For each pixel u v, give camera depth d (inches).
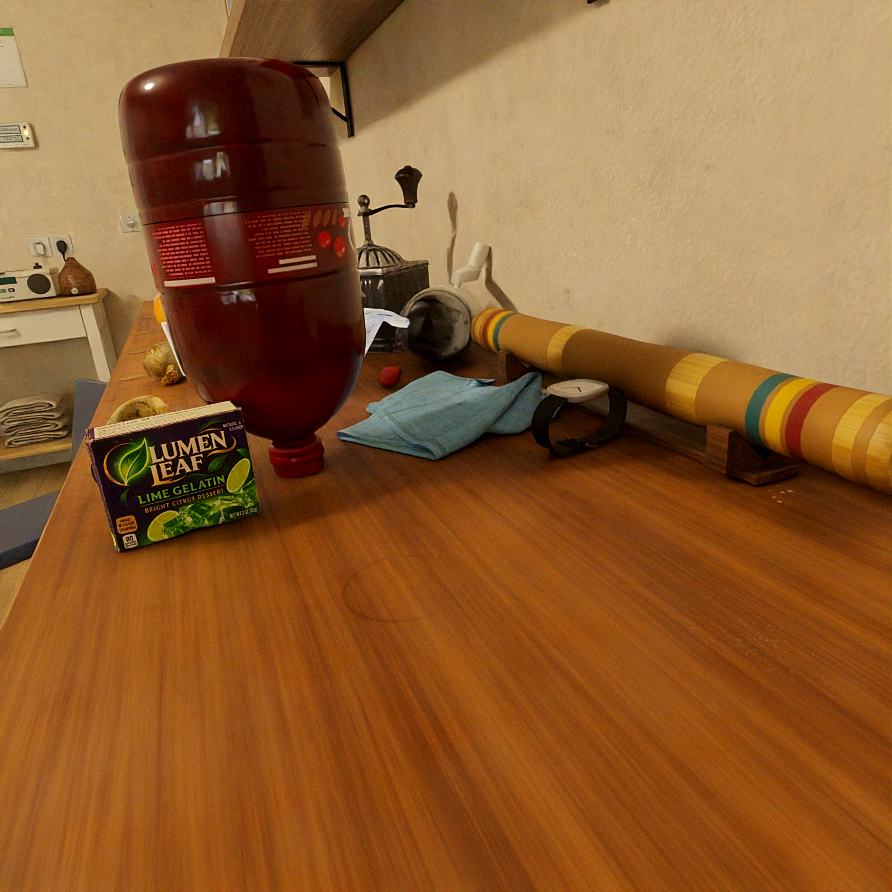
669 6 19.14
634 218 22.43
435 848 7.54
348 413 24.90
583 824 7.67
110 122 110.87
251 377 16.07
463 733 9.16
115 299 118.75
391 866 7.37
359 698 10.00
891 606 11.07
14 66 103.94
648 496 15.89
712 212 19.17
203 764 9.01
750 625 10.90
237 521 16.46
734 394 15.76
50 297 104.45
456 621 11.68
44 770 9.14
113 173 113.11
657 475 17.04
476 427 20.19
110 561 14.96
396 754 8.90
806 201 16.29
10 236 110.26
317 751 9.07
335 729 9.43
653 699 9.48
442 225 38.35
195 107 13.99
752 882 6.87
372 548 14.53
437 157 37.07
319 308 16.10
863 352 15.68
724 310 19.48
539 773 8.41
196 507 15.85
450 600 12.33
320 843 7.72
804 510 14.56
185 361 16.65
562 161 25.74
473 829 7.73
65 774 9.04
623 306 23.96
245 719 9.77
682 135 19.66
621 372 19.68
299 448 18.66
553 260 27.79
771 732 8.73
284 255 15.27
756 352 18.68
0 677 11.22
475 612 11.89
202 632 12.00
